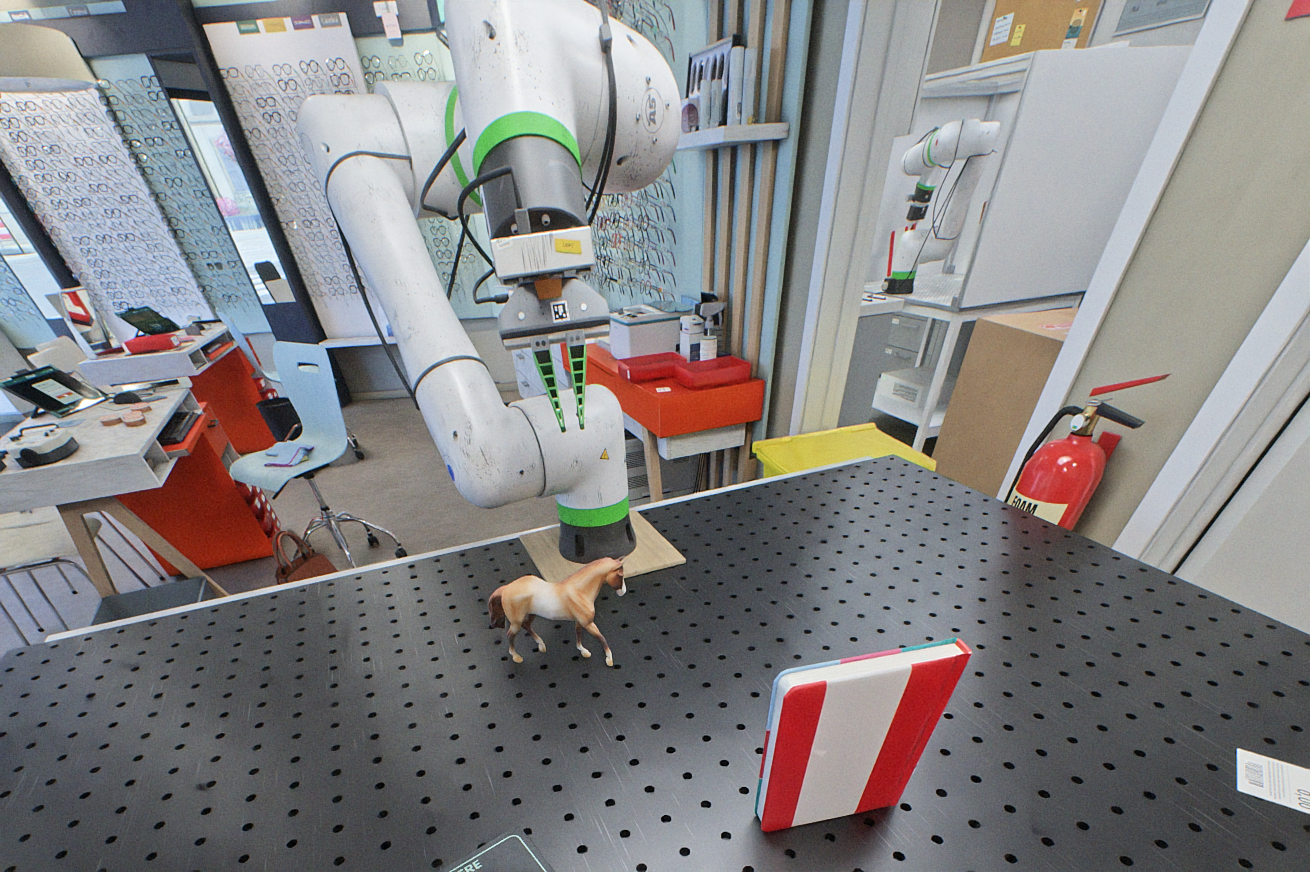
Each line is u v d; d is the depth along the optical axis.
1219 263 0.863
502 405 0.790
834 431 1.916
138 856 0.596
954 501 1.107
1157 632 0.777
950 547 0.977
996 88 2.936
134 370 3.054
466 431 0.760
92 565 2.009
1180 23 2.777
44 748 0.727
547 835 0.587
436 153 0.723
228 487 2.654
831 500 1.141
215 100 3.627
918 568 0.932
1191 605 0.818
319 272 4.395
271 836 0.606
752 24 1.490
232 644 0.878
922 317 3.951
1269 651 0.736
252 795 0.652
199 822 0.625
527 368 3.604
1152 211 0.911
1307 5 0.716
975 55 3.649
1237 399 0.883
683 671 0.771
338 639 0.872
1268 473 0.986
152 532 2.012
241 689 0.794
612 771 0.646
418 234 0.733
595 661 0.797
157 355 3.033
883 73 1.335
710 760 0.651
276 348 2.315
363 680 0.794
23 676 0.846
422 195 0.671
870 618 0.837
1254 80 0.777
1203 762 0.610
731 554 1.001
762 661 0.777
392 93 0.686
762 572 0.950
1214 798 0.576
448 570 1.014
